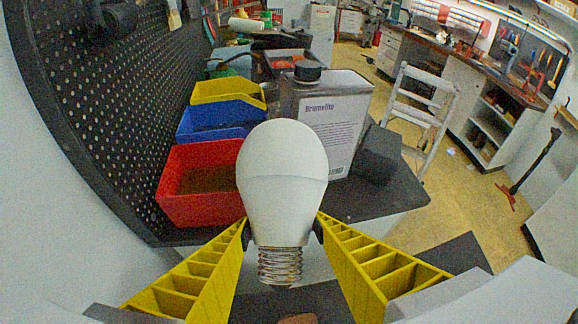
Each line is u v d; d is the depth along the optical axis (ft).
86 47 0.375
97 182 0.509
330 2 13.589
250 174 0.350
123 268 0.621
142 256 0.785
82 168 0.455
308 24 14.107
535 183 3.916
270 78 2.086
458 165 5.342
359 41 16.169
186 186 0.973
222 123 1.349
